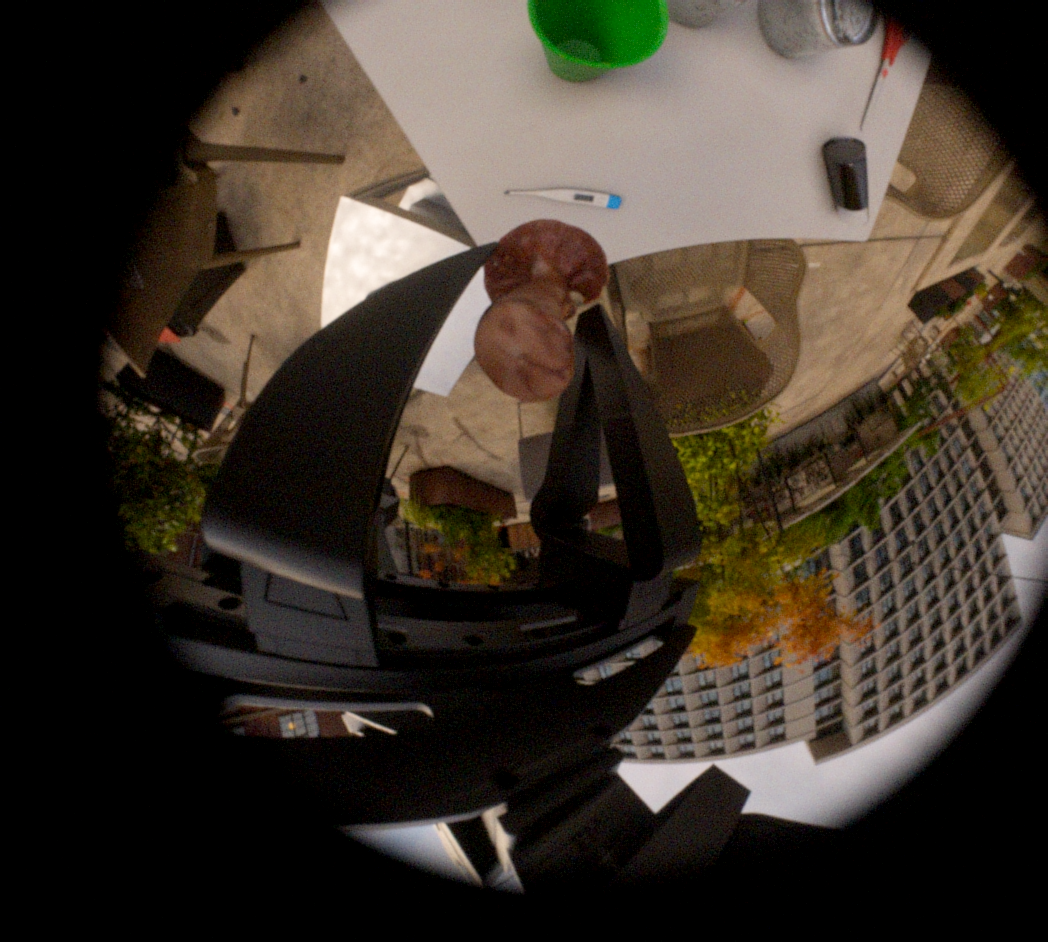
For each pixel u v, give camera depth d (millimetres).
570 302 84
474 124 99
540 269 61
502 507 3543
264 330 467
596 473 80
